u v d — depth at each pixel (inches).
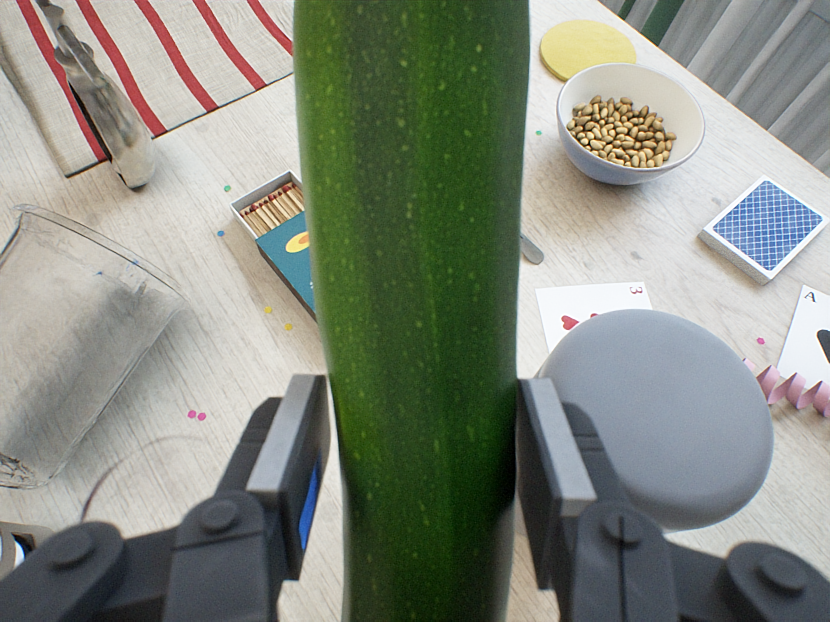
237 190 17.92
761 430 8.05
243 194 17.85
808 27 30.80
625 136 18.01
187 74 20.04
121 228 17.14
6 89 19.59
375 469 3.98
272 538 3.26
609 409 8.09
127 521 13.38
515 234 4.26
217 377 15.06
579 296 16.41
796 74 32.50
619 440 7.89
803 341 15.93
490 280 3.98
